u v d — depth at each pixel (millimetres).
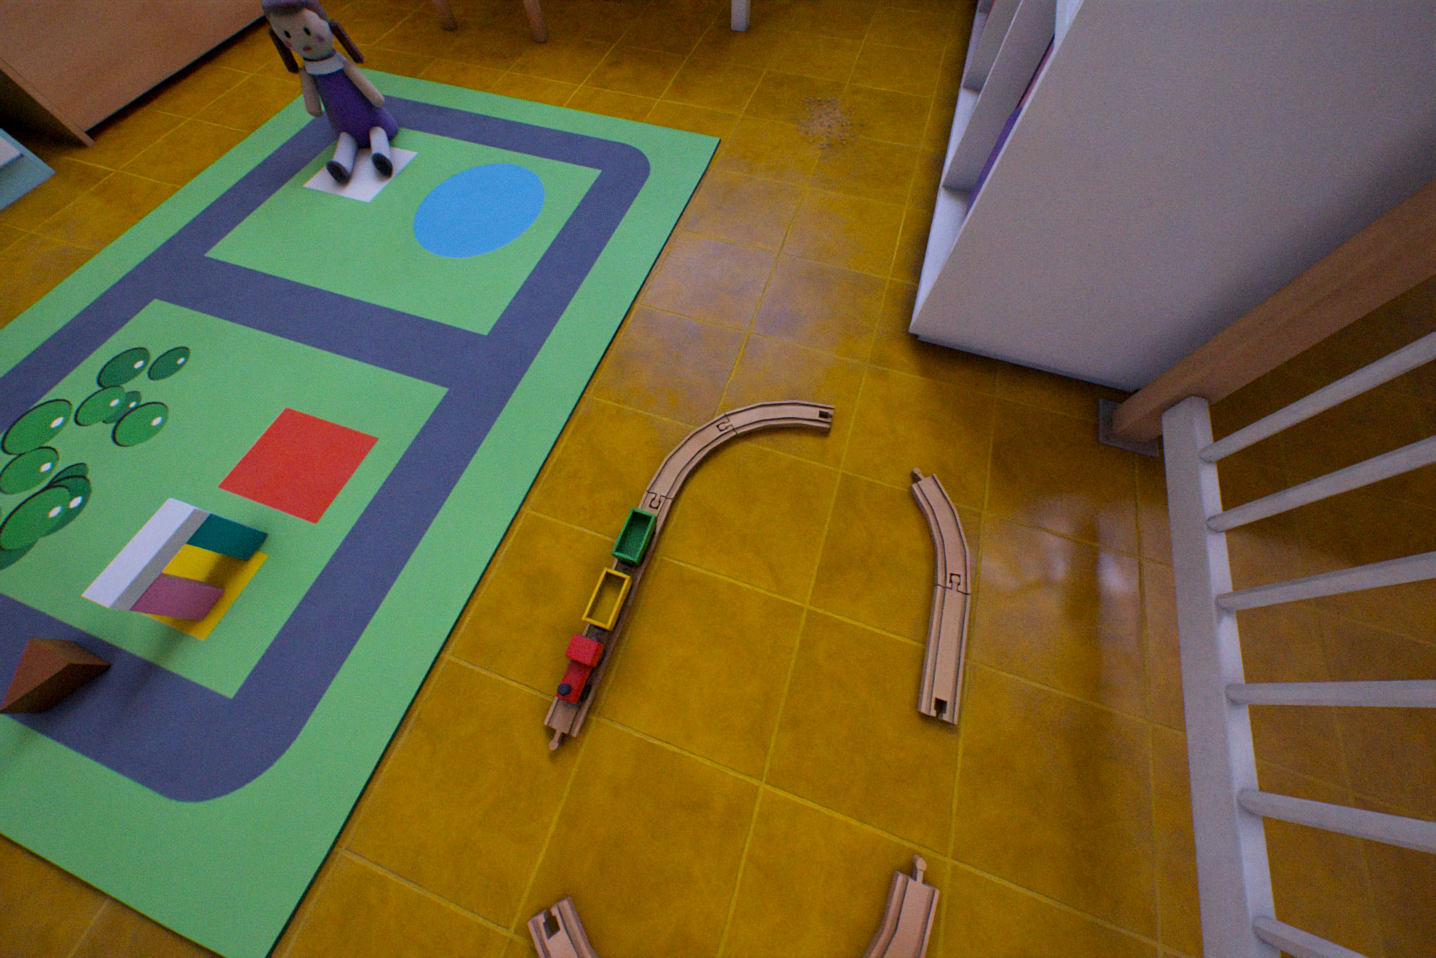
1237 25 378
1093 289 597
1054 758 518
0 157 915
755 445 691
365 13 1281
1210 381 562
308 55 871
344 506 649
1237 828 399
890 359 756
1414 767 511
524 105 1070
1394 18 351
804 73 1127
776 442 693
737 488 662
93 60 1000
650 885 475
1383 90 382
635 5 1284
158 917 464
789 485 663
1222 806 414
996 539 626
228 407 722
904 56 1155
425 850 489
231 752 523
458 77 1135
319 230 894
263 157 995
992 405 717
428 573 608
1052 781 509
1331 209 456
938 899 468
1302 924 457
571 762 521
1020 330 683
